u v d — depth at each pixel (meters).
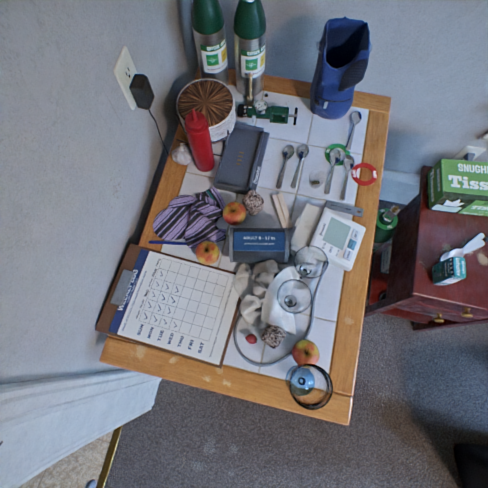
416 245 0.909
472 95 1.024
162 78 0.870
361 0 0.843
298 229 0.801
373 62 0.987
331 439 1.379
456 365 1.449
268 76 0.986
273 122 0.935
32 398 0.570
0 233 0.465
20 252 0.510
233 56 1.086
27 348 0.573
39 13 0.469
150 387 1.340
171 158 0.915
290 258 0.806
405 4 0.838
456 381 1.430
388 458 1.354
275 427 1.398
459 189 0.858
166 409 1.428
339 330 0.774
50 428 0.672
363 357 1.468
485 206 0.872
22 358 0.566
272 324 0.730
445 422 1.387
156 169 0.961
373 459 1.354
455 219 0.924
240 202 0.873
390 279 1.174
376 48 0.944
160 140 0.946
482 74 0.965
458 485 1.330
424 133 1.208
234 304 0.793
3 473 0.582
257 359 0.760
